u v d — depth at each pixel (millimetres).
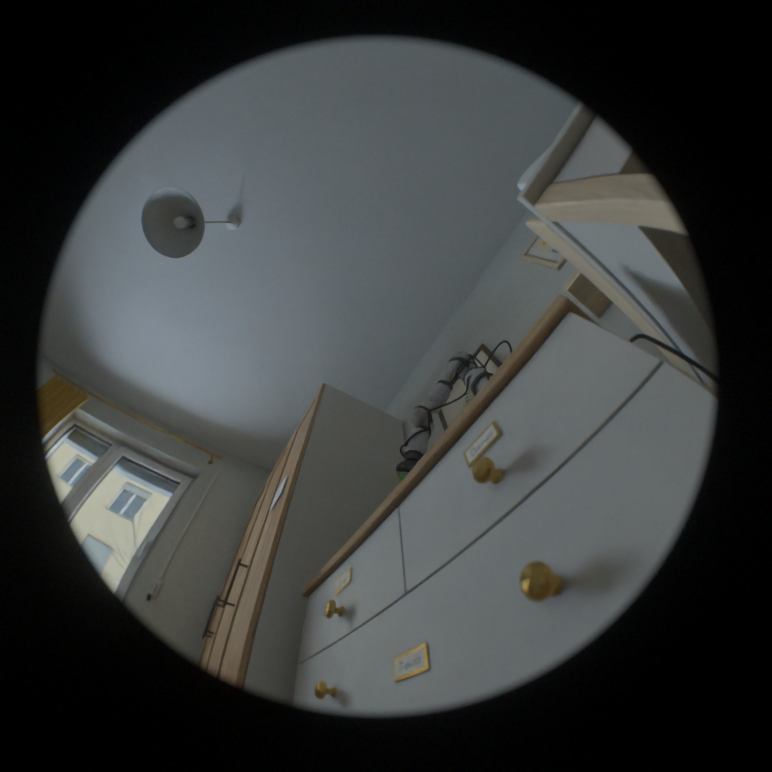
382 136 1581
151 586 1483
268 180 1677
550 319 396
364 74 1422
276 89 1443
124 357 2189
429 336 2145
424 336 2145
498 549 312
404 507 532
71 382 2076
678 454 195
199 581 1696
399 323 2099
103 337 2107
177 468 2343
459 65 1386
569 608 213
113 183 1606
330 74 1417
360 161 1643
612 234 297
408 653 336
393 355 2211
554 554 253
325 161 1639
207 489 2230
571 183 303
